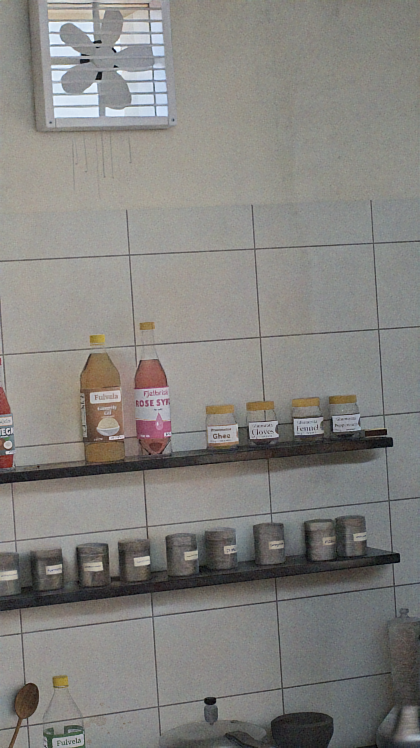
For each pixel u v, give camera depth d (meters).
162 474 4.019
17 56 3.902
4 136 3.892
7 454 3.776
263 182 4.117
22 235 3.899
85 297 3.952
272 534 3.999
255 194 4.109
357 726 4.198
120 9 3.911
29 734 3.907
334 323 4.175
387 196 4.233
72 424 3.942
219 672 4.071
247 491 4.095
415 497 4.253
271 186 4.124
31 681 3.909
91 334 3.957
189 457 3.869
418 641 4.035
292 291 4.135
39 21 3.844
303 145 4.153
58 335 3.930
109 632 3.974
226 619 4.077
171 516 4.027
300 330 4.143
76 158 3.952
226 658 4.077
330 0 4.177
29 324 3.906
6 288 3.886
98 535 3.964
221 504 4.072
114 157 3.984
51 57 3.854
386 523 4.225
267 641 4.114
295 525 4.139
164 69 3.949
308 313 4.150
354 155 4.201
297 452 3.963
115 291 3.978
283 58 4.134
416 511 4.254
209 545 3.980
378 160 4.224
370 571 4.210
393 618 4.072
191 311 4.044
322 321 4.163
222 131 4.078
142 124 3.929
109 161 3.980
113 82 3.906
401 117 4.246
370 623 4.210
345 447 4.006
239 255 4.087
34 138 3.916
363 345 4.202
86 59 3.941
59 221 3.930
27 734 3.906
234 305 4.082
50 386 3.923
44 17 3.847
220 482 4.071
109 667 3.974
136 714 3.998
